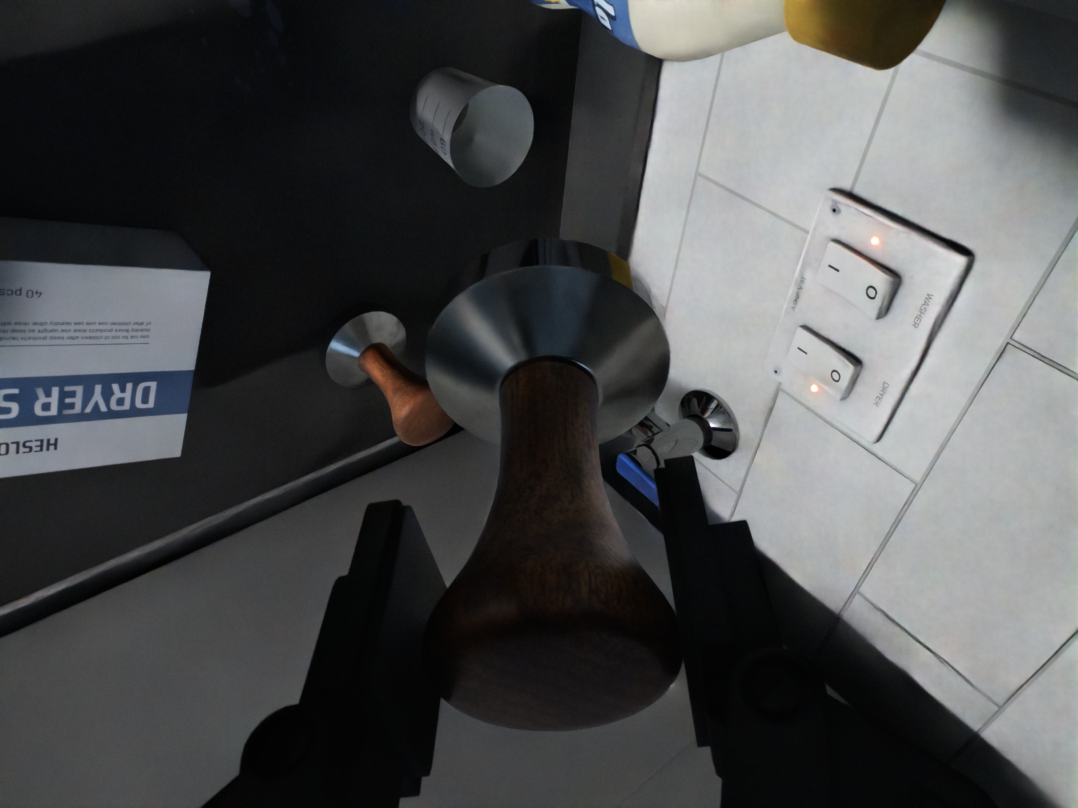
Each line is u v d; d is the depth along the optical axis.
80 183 0.341
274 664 0.441
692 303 0.506
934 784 0.086
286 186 0.405
